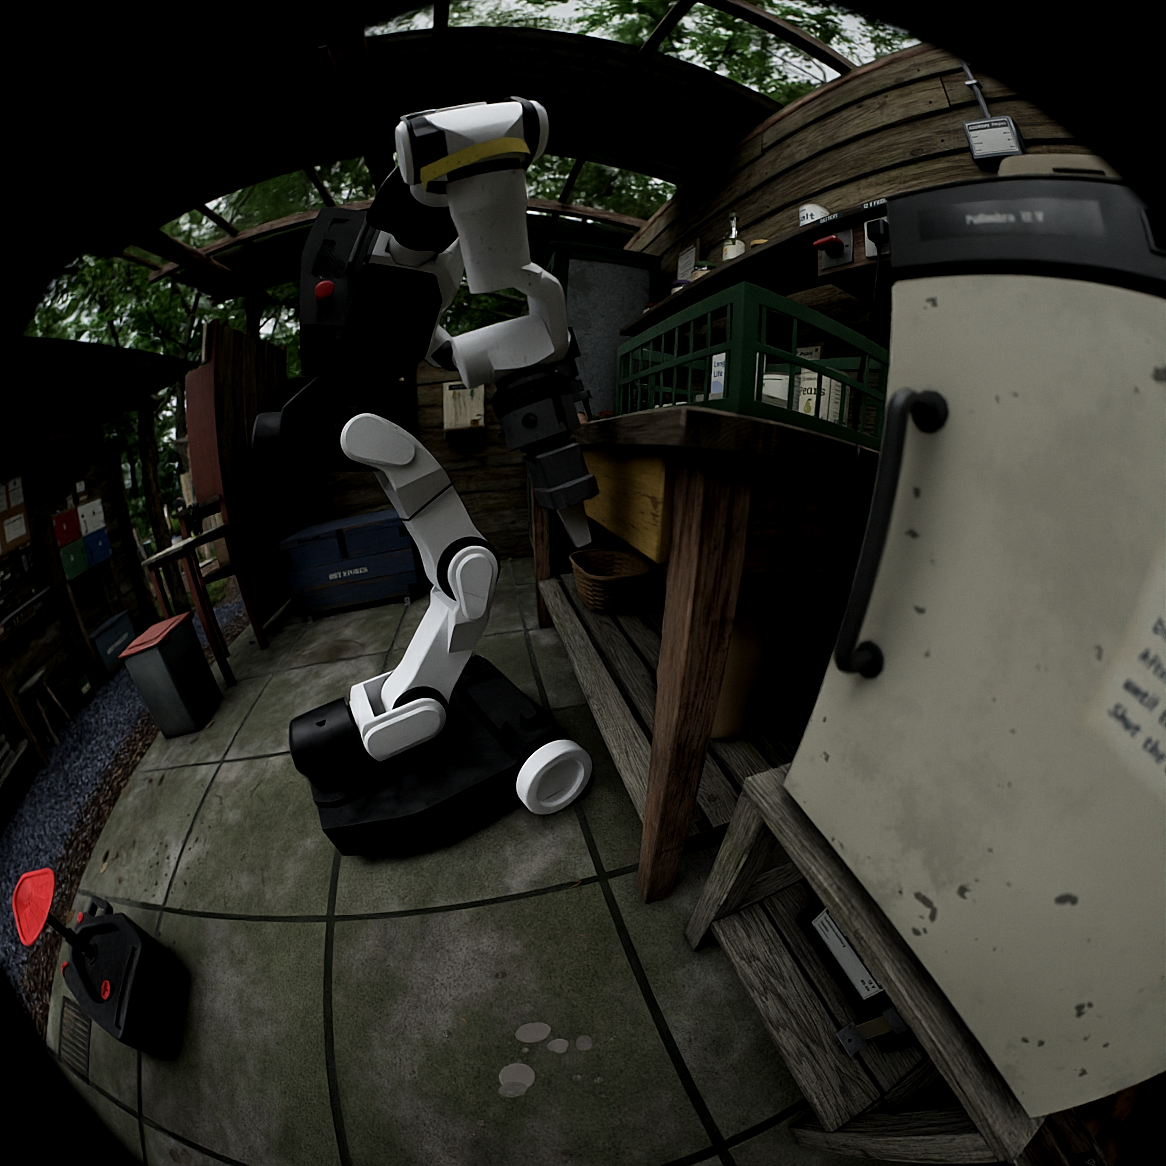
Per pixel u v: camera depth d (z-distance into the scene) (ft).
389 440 1.669
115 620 3.844
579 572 4.594
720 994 1.876
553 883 2.557
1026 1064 0.246
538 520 5.067
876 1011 1.132
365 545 5.898
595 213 3.661
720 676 1.480
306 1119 0.661
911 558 0.674
